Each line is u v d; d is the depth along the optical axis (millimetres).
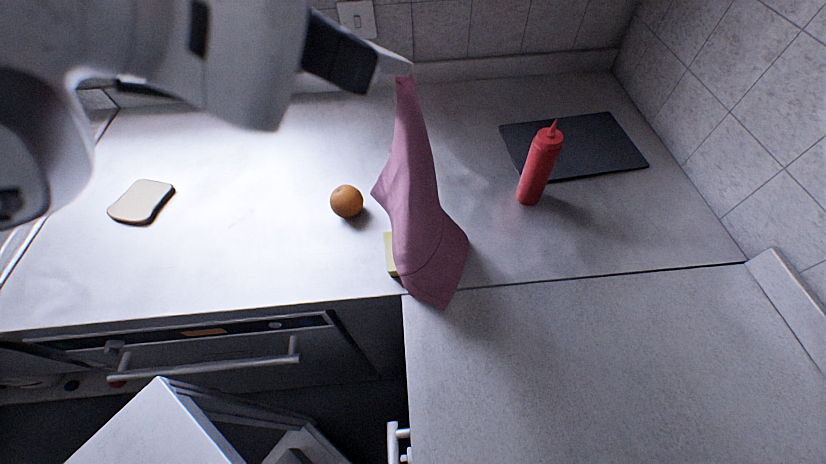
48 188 149
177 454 497
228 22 125
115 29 126
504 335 561
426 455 471
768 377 514
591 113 875
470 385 519
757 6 571
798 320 539
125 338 683
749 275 608
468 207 714
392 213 516
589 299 592
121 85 155
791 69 530
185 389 610
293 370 1058
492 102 913
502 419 493
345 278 628
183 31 134
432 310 589
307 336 782
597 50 934
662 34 779
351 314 707
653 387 510
